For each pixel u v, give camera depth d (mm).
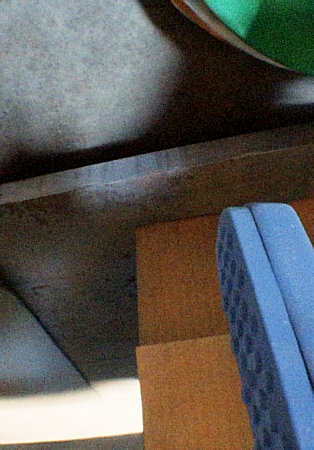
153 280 434
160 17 518
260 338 56
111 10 509
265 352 54
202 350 345
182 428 319
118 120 617
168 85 583
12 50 536
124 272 547
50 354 670
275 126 634
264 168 443
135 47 543
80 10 507
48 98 587
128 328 636
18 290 564
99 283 560
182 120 622
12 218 475
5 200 465
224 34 397
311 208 461
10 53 539
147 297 422
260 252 64
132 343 666
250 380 58
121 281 559
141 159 462
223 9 340
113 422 892
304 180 456
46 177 477
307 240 67
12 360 679
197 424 318
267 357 53
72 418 870
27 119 608
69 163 665
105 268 540
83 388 756
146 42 540
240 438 309
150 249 463
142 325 402
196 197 466
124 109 605
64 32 525
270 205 72
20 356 670
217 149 447
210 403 324
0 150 641
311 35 356
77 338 650
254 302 59
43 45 535
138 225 491
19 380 729
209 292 413
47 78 567
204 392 329
